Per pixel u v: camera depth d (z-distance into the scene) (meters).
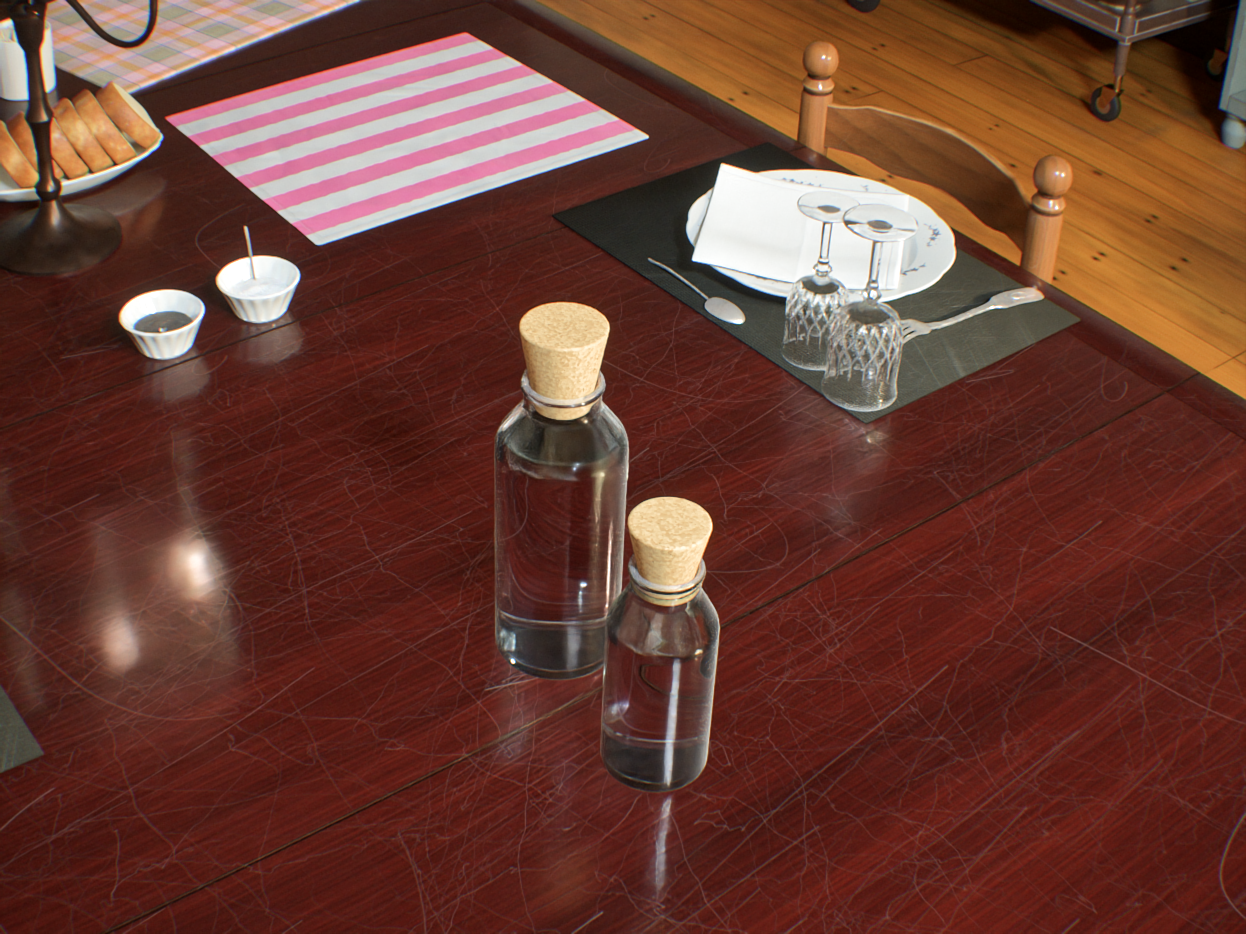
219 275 1.645
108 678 1.254
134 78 2.076
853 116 1.976
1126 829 1.174
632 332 1.656
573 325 1.155
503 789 1.188
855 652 1.313
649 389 1.582
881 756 1.226
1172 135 3.867
